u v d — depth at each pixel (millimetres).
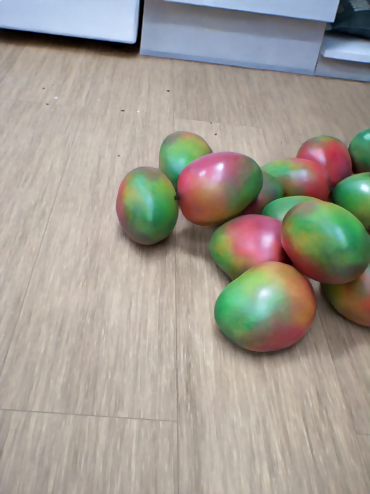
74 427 573
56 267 772
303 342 713
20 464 534
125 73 1403
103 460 548
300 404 633
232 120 1250
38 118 1137
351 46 1552
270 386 649
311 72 1569
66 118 1153
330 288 731
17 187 922
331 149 977
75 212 884
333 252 628
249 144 1161
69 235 834
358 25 1600
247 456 571
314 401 639
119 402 605
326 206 663
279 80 1503
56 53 1458
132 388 622
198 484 540
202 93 1358
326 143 982
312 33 1513
